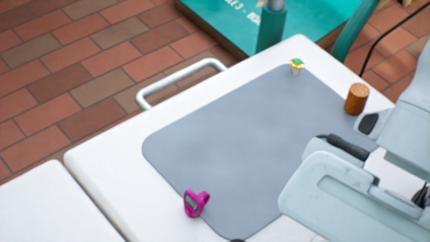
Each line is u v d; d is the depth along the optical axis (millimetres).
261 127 837
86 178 766
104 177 767
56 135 1989
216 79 899
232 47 2277
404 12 2576
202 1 2390
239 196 757
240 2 2369
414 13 931
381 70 2307
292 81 903
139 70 2220
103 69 2212
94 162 782
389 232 547
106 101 2106
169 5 2491
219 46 2338
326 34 2240
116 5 2471
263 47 1003
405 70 2318
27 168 1891
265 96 878
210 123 836
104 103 2099
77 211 730
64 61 2229
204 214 736
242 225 729
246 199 755
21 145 1951
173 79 918
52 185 753
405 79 2283
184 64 2257
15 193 741
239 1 2373
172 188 762
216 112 851
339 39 976
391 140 539
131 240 716
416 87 542
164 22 2414
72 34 2333
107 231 714
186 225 727
